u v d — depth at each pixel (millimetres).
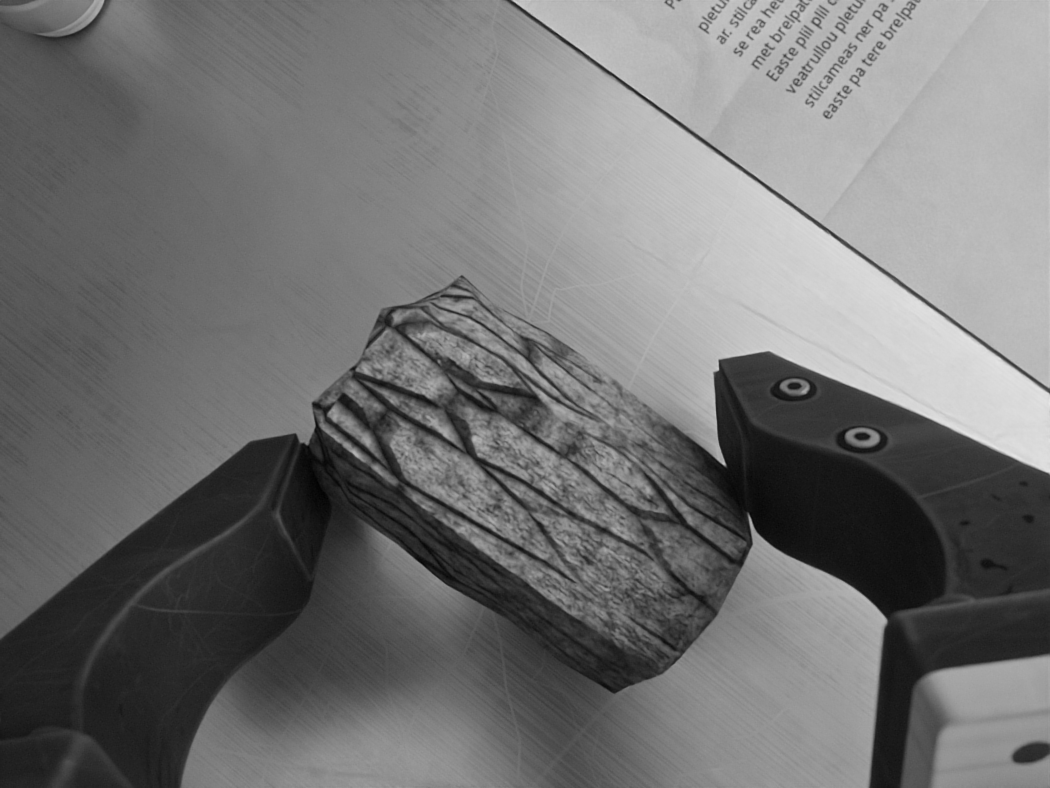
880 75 155
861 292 152
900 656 61
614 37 157
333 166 157
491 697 147
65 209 157
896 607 99
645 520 110
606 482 110
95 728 86
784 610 147
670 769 145
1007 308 150
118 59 160
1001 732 56
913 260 152
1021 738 56
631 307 153
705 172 155
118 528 152
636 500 110
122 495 152
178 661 107
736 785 145
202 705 111
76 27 158
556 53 158
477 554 112
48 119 159
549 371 121
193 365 154
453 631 149
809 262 153
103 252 156
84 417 154
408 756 147
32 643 95
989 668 57
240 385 154
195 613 109
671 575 109
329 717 148
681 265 154
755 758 145
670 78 156
